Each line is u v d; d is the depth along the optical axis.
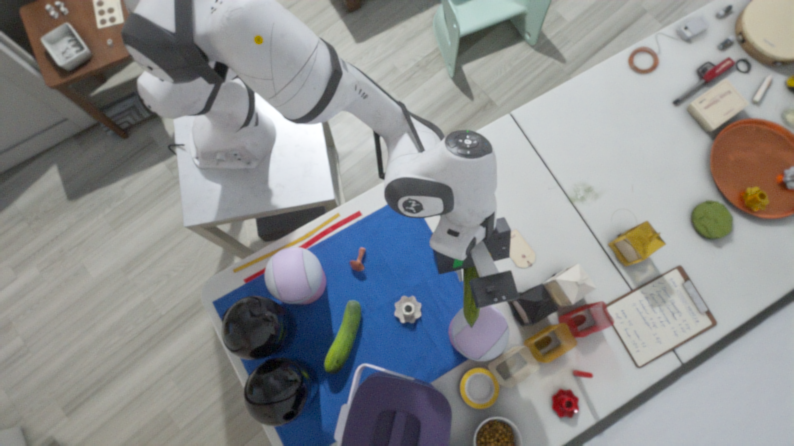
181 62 0.606
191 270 1.898
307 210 1.705
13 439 1.688
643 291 1.164
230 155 1.226
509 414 1.096
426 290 1.158
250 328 0.940
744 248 1.198
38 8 1.646
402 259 1.174
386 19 2.180
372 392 0.902
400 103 0.793
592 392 1.111
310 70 0.606
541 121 1.268
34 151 1.961
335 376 1.107
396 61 2.131
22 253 1.900
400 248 1.180
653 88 1.298
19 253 1.900
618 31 2.189
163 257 1.907
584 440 1.129
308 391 0.960
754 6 1.315
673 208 1.219
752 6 1.315
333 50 0.642
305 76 0.606
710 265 1.186
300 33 0.600
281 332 0.980
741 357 1.067
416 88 2.102
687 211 1.218
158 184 1.978
